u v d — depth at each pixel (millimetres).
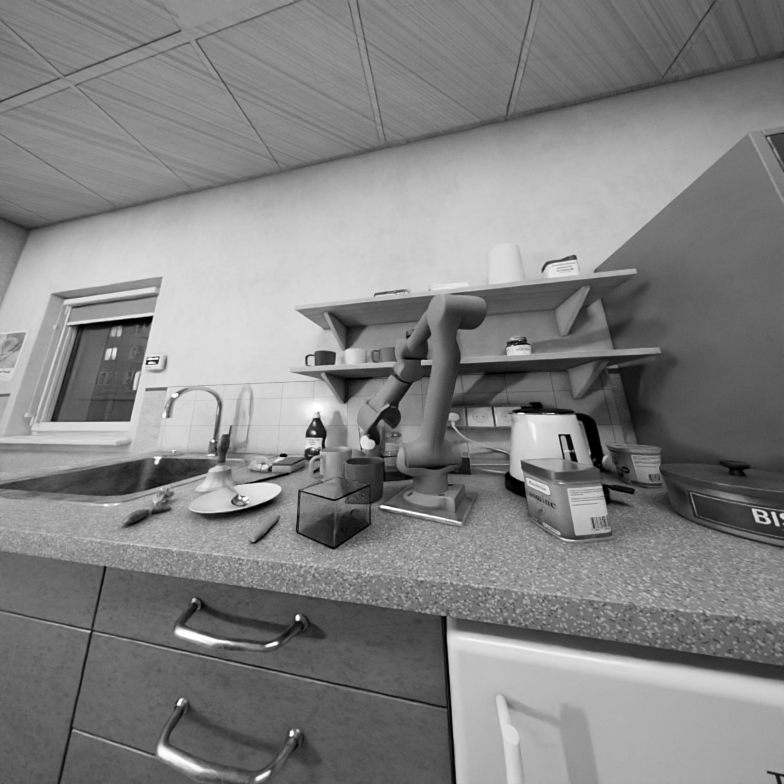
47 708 330
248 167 1287
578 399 781
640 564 259
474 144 1099
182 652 312
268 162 1263
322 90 981
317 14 792
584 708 200
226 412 1035
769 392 429
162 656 315
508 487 497
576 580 237
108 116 1055
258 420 995
